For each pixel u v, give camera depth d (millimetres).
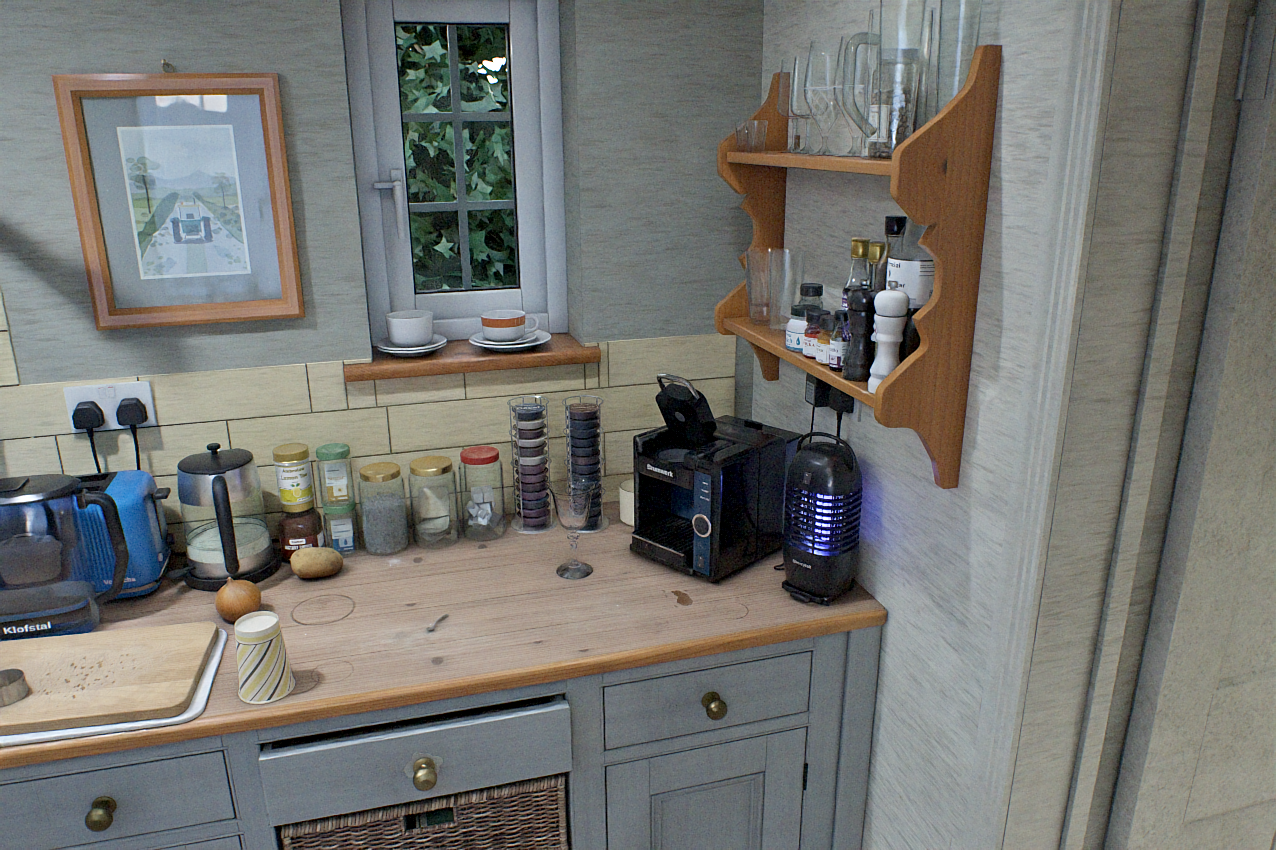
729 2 1779
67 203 1563
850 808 1683
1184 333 1115
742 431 1730
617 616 1539
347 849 1455
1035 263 1129
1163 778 1288
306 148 1646
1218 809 1347
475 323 1967
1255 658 1280
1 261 1560
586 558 1749
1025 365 1134
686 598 1595
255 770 1336
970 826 1338
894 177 1166
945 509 1367
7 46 1471
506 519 1926
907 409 1266
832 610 1552
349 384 1785
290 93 1612
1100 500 1156
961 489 1323
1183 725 1265
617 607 1568
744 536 1663
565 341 1949
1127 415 1128
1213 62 999
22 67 1486
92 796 1278
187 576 1638
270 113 1592
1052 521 1144
